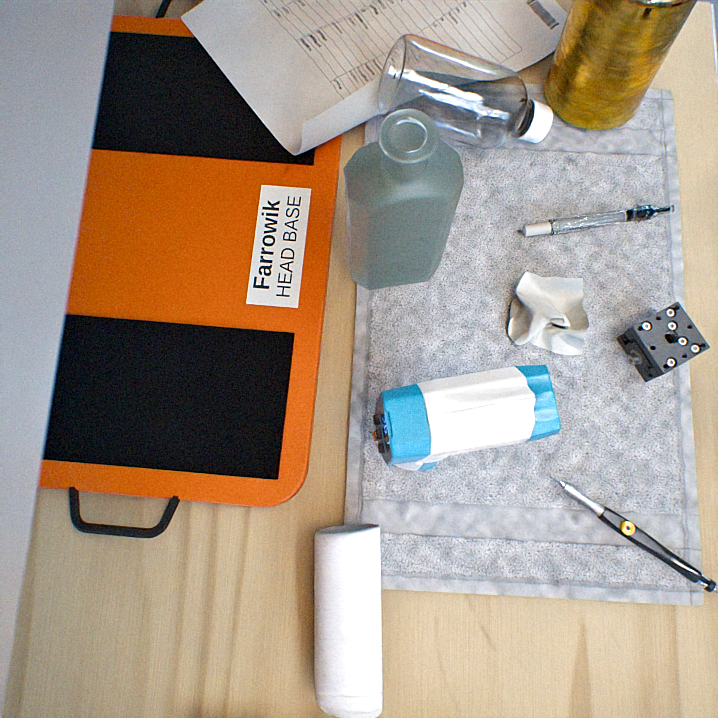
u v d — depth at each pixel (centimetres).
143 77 54.8
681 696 45.3
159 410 48.5
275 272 51.1
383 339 50.7
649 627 46.3
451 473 48.3
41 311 8.1
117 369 49.2
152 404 48.6
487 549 47.1
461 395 33.2
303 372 49.4
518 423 32.8
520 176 53.7
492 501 47.9
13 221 7.4
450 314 51.1
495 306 51.2
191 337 49.8
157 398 48.7
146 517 48.2
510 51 56.7
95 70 9.3
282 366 49.2
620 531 46.5
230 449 47.8
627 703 45.2
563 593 46.4
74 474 47.7
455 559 47.0
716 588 45.8
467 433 32.8
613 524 46.5
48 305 8.2
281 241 51.7
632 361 49.1
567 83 51.5
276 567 47.4
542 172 53.8
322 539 43.4
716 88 56.0
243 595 46.9
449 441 33.0
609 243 52.3
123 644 46.2
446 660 45.9
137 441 48.0
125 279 51.1
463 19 57.4
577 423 49.2
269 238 51.7
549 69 54.2
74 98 8.7
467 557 47.0
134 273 51.2
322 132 50.5
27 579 47.3
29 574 47.3
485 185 53.5
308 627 46.4
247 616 46.6
